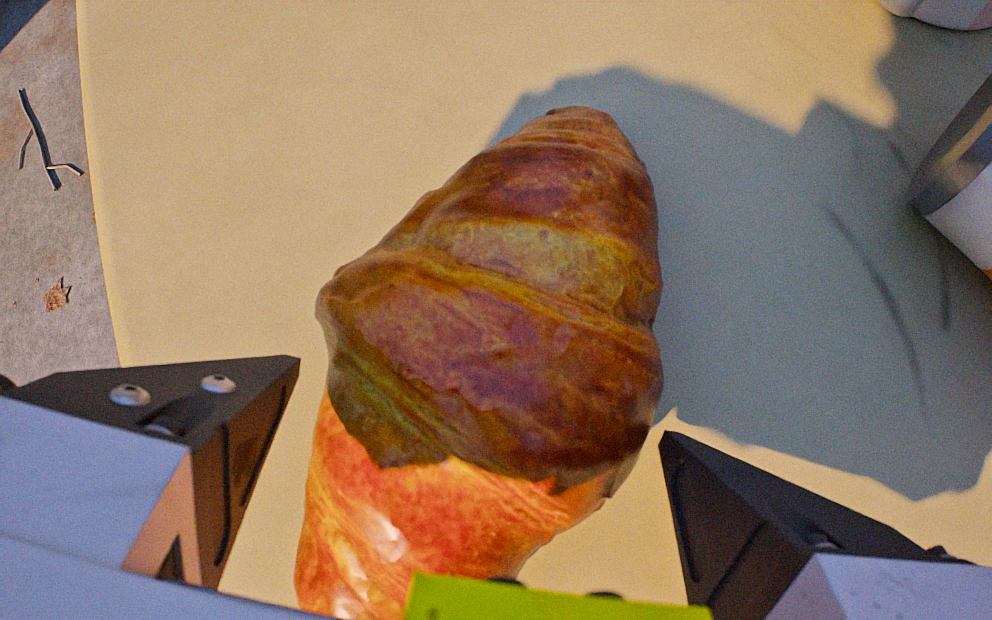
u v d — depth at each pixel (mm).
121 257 184
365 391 123
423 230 134
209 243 182
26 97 1152
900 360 153
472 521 120
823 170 170
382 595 124
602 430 122
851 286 160
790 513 103
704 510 117
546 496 119
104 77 206
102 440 69
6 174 1100
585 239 126
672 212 170
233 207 184
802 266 163
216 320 175
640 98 181
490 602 51
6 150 1118
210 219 184
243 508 106
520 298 117
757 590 92
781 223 167
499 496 120
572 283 123
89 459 66
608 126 154
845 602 73
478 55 190
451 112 185
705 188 171
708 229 168
